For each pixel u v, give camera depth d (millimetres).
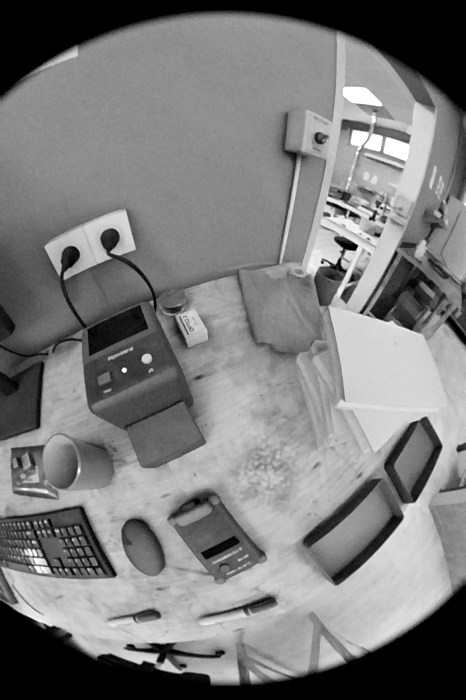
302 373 307
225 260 491
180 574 135
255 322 383
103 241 244
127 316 242
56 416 268
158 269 418
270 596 106
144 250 363
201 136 209
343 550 140
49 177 136
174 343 378
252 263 542
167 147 207
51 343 382
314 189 396
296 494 216
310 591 101
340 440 239
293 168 325
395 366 198
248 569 144
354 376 191
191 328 361
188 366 347
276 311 402
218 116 178
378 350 214
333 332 234
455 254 862
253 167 301
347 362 202
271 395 315
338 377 206
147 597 94
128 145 173
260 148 263
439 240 995
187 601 99
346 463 236
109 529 166
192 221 362
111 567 118
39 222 184
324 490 215
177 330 398
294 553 155
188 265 451
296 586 113
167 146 205
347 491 207
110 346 213
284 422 286
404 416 178
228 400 310
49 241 215
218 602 101
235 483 231
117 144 161
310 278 430
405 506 159
